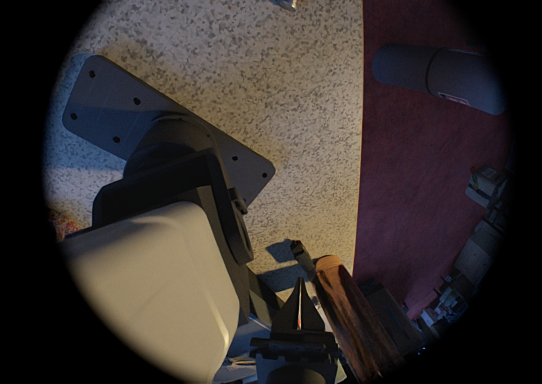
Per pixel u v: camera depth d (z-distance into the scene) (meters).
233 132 0.210
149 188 0.128
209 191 0.106
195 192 0.084
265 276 0.339
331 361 0.158
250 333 0.252
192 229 0.067
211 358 0.051
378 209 1.619
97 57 0.137
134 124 0.168
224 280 0.075
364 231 1.703
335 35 0.195
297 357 0.164
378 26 0.942
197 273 0.062
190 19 0.155
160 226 0.057
